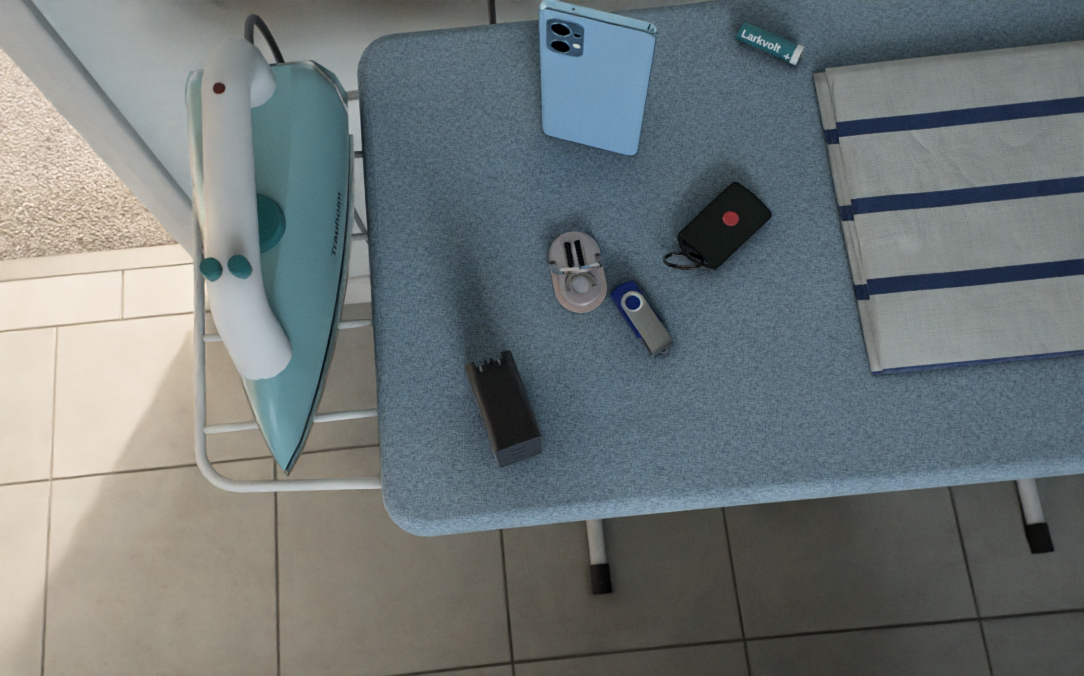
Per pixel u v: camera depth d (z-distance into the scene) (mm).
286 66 740
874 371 724
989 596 1531
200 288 775
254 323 642
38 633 1547
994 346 724
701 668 1510
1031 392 719
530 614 1536
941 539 1555
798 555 1552
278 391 695
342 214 764
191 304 1687
